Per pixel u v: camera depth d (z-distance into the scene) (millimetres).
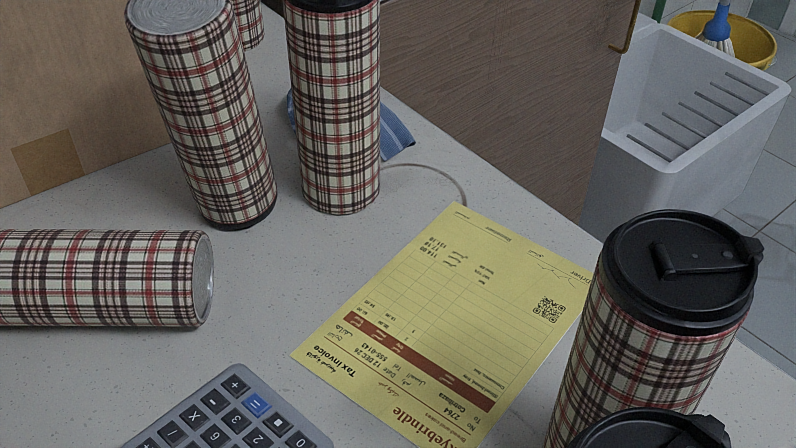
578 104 1351
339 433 504
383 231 639
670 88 1995
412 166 700
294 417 498
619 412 282
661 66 1986
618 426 284
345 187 628
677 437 277
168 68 493
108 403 517
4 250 522
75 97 631
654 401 362
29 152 635
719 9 1986
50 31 586
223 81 515
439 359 546
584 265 616
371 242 630
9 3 556
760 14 2582
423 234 636
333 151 600
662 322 325
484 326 568
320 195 638
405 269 608
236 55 516
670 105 2019
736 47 2148
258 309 577
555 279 603
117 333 559
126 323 536
